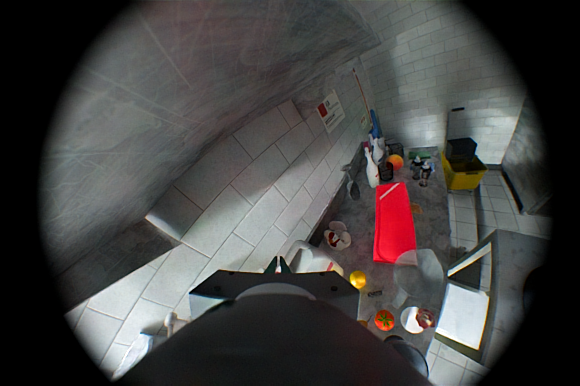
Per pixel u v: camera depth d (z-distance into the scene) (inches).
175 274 8.70
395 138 53.11
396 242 14.29
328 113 21.32
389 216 17.33
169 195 8.34
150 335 5.77
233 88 3.29
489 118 18.33
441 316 13.86
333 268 13.66
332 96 21.85
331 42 3.37
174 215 8.74
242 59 2.14
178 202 8.92
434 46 17.05
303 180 19.16
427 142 43.07
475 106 20.04
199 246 10.39
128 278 5.70
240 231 13.33
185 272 9.38
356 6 19.19
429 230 13.04
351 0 18.04
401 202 17.47
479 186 28.42
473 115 22.29
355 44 4.46
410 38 19.60
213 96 2.90
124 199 2.70
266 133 14.04
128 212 3.58
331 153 23.62
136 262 3.69
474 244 21.84
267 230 15.78
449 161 34.12
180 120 2.64
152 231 6.61
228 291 2.87
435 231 12.39
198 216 10.23
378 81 38.19
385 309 10.50
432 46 17.43
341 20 2.01
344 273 16.63
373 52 30.14
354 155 30.41
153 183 4.33
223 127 6.79
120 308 4.69
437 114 32.26
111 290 4.48
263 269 9.88
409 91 33.66
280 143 15.58
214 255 11.45
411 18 14.64
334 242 18.19
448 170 34.32
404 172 22.06
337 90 23.66
